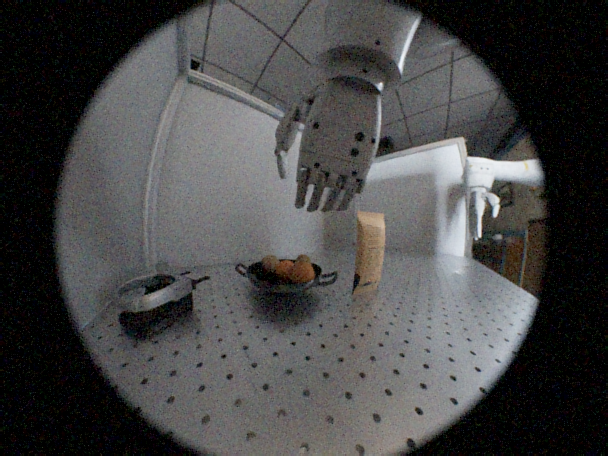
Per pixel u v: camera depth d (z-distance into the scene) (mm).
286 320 169
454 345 86
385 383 71
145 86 132
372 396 63
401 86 941
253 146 467
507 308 101
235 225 444
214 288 240
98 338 59
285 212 586
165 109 235
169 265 303
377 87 68
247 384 74
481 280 212
